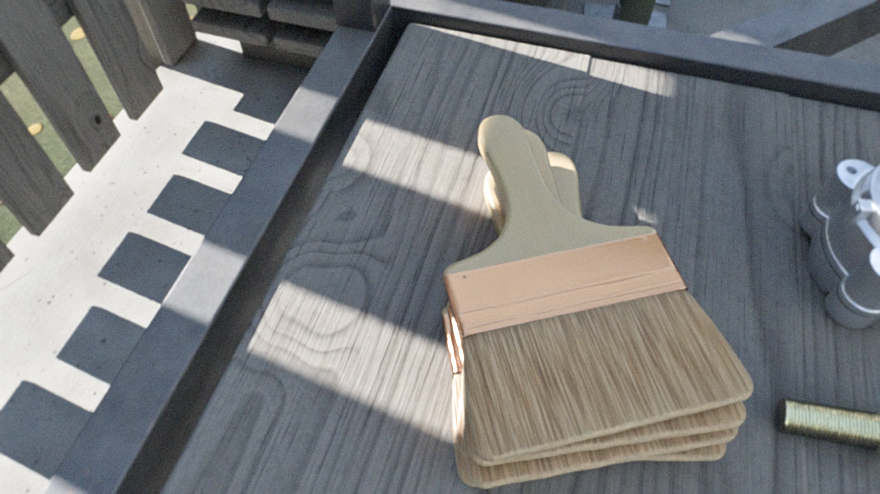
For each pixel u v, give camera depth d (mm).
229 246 332
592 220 358
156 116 1130
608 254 281
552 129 398
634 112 410
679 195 369
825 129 403
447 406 292
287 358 306
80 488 260
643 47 430
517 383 247
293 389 296
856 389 301
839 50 584
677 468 277
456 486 271
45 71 854
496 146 320
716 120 406
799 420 275
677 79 429
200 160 1068
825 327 320
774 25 528
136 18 1138
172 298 313
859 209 294
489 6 457
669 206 364
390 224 354
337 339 312
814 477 277
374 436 284
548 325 261
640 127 402
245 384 298
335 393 295
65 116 906
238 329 335
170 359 294
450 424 287
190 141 1094
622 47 432
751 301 327
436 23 459
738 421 250
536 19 448
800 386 301
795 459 280
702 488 273
